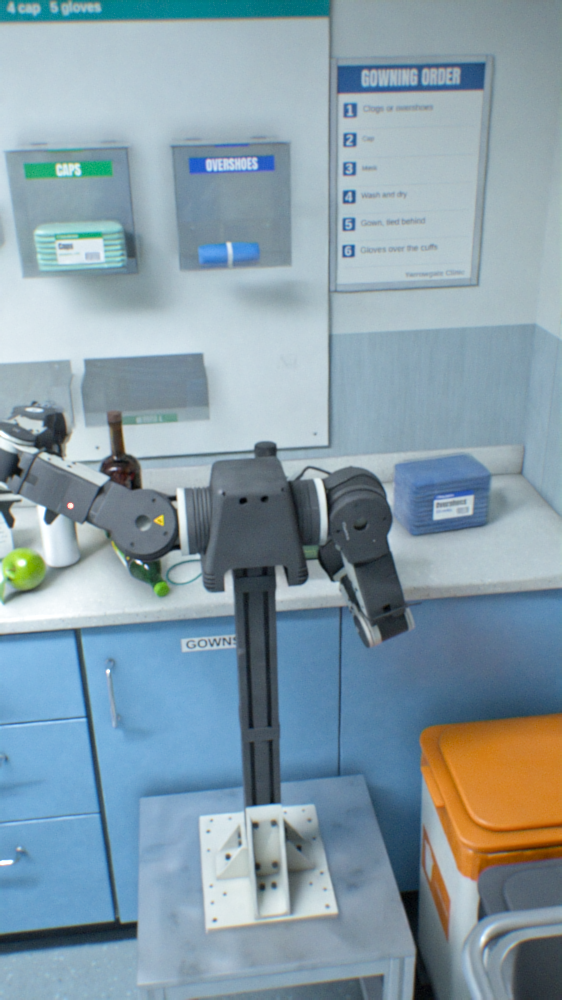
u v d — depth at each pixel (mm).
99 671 1651
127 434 1934
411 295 1891
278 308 1857
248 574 1309
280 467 1289
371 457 2022
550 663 1768
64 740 1707
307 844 1618
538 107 1761
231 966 1421
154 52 1630
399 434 2023
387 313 1901
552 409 1894
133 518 1241
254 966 1420
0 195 1702
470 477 1786
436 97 1728
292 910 1502
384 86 1709
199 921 1498
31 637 1603
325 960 1429
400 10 1660
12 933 1999
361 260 1844
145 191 1729
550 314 1870
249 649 1377
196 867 1601
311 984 1904
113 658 1642
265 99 1686
